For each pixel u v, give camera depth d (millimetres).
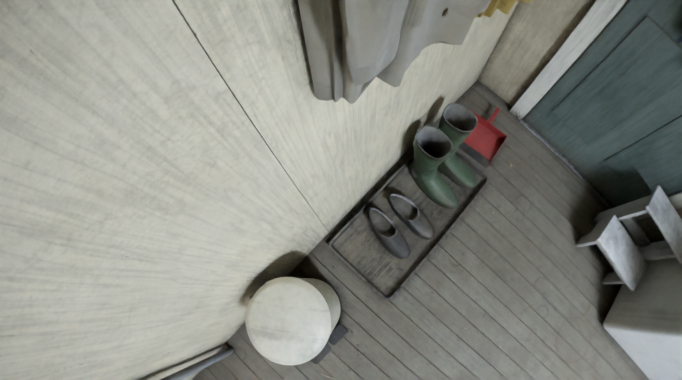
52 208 177
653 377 967
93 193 212
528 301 1175
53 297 223
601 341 1119
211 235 464
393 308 1174
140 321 430
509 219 1264
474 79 1361
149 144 239
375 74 317
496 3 533
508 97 1363
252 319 756
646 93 738
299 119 439
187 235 402
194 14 183
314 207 829
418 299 1182
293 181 590
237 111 315
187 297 538
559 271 1206
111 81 164
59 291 228
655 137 817
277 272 1009
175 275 444
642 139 876
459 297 1183
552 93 1109
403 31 279
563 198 1293
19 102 108
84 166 187
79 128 163
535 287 1190
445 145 996
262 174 469
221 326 895
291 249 947
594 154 1154
